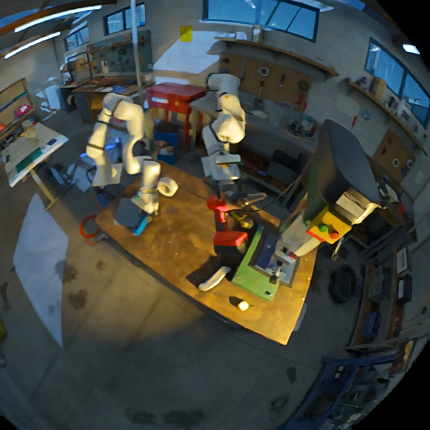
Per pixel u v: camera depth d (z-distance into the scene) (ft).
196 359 3.556
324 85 3.841
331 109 4.267
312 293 4.456
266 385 2.757
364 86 2.402
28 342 3.020
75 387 2.462
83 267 5.131
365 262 4.744
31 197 6.998
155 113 9.677
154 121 10.002
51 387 2.125
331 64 3.064
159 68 7.329
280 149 6.982
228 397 2.667
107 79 8.810
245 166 7.016
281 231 2.173
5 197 7.034
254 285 2.234
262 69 4.897
